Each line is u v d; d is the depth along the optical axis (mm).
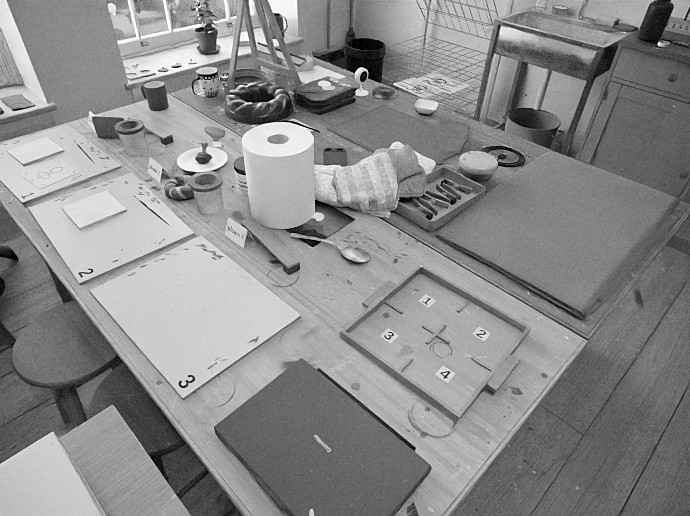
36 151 1567
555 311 1110
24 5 2269
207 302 1092
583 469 1584
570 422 1712
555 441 1656
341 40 3800
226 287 1130
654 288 2248
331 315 1082
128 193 1413
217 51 3185
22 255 2307
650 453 1632
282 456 803
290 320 1057
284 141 1265
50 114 2559
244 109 1765
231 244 1261
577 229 1334
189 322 1046
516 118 2967
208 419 882
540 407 1755
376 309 1090
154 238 1259
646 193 1465
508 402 925
